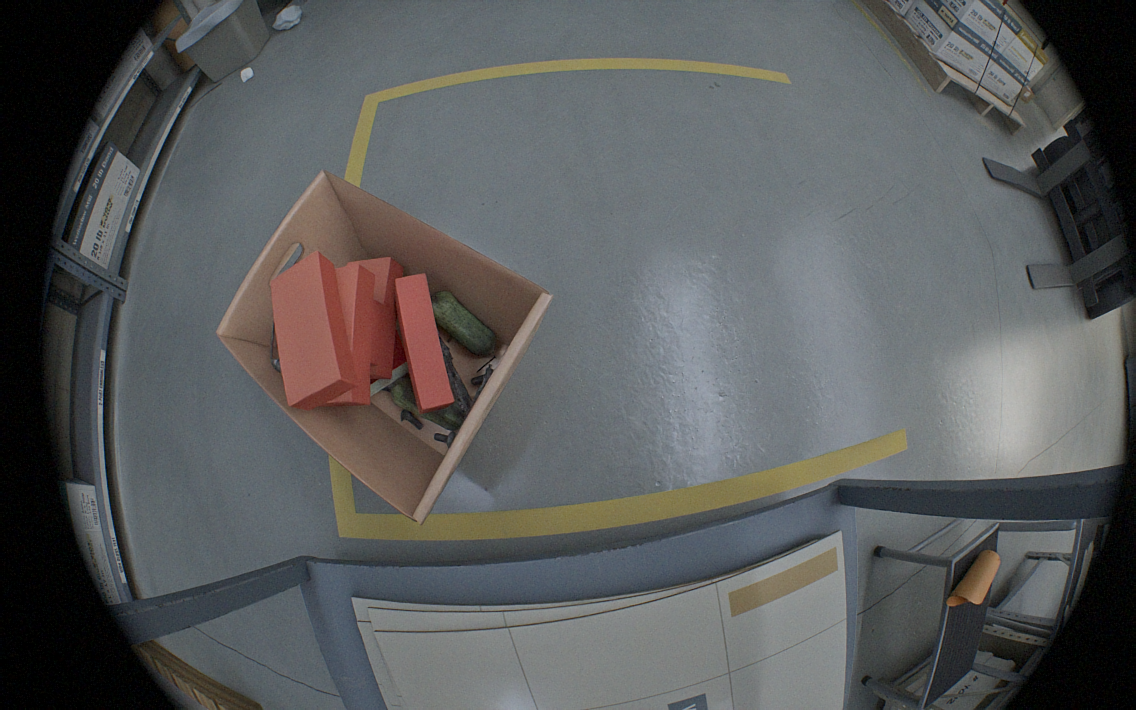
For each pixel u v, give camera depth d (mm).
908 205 913
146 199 824
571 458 726
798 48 1047
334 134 871
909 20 1066
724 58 989
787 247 844
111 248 658
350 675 438
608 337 778
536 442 729
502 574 507
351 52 960
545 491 710
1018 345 845
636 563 519
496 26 984
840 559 495
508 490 707
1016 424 780
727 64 982
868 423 763
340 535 661
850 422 762
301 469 686
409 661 433
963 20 738
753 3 1107
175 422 671
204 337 729
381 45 965
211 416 688
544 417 740
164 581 542
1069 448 770
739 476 730
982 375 808
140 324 718
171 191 830
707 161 884
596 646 459
